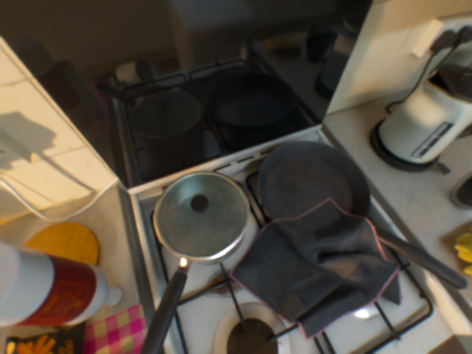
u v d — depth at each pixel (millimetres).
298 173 591
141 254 566
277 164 601
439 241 507
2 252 217
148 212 579
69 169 474
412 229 521
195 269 511
